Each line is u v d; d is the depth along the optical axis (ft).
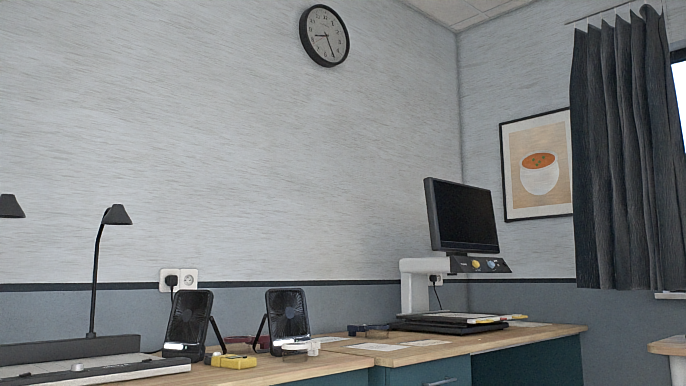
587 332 8.642
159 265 5.953
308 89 7.942
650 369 7.928
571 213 8.989
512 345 6.994
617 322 8.330
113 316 5.530
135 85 6.012
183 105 6.415
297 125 7.695
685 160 7.296
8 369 4.250
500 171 10.118
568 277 8.962
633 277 7.563
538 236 9.426
